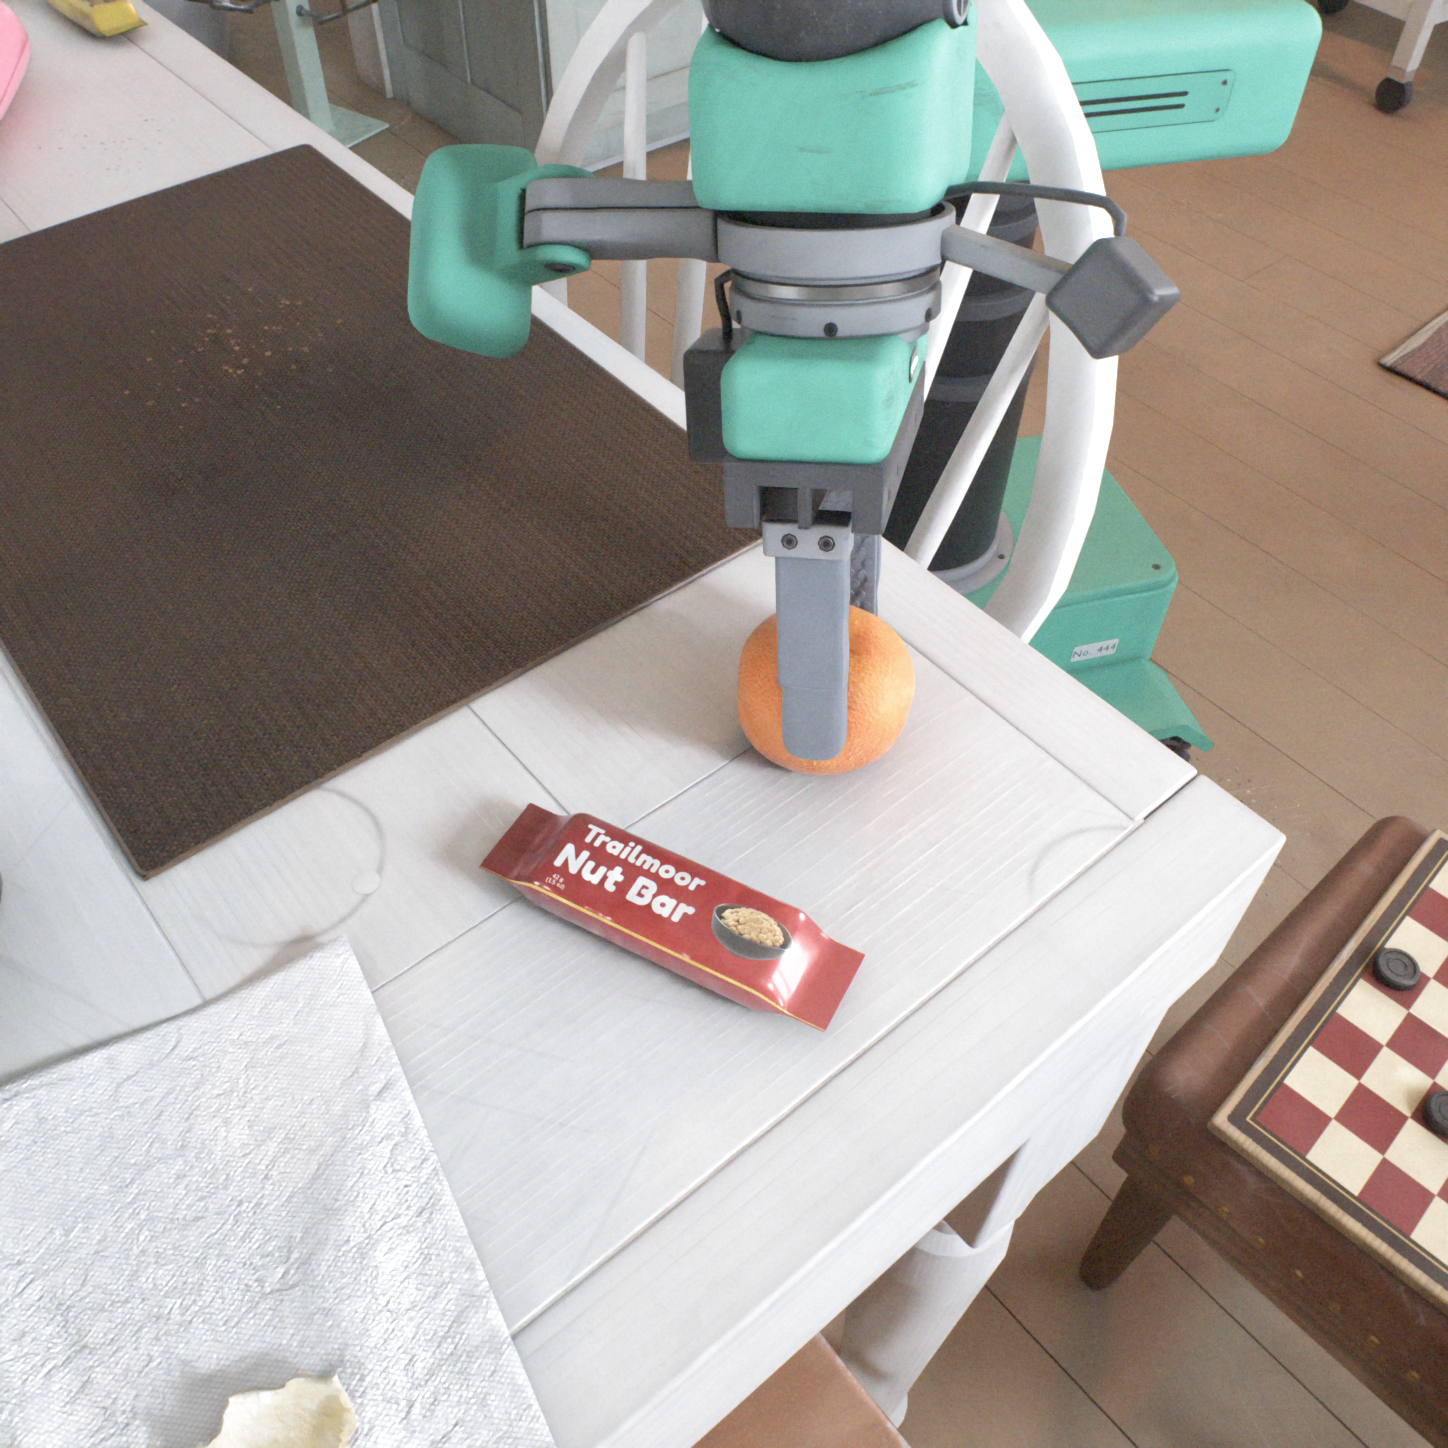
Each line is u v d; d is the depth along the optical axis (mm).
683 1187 361
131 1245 346
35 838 435
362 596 512
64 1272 341
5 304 651
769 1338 368
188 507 547
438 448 575
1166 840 443
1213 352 1992
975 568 1271
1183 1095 792
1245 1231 794
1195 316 2059
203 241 693
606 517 546
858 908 423
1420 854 896
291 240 695
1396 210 2314
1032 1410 1007
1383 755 1459
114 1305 336
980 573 1275
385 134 2437
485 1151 367
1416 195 2356
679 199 372
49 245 690
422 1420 319
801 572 383
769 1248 350
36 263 678
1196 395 1915
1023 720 478
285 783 450
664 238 377
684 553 532
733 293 377
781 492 372
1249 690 1522
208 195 728
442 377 612
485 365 618
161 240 694
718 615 511
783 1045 390
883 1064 387
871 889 428
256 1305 337
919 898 426
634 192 375
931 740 471
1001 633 507
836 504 454
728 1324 337
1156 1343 1042
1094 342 345
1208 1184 799
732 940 390
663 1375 328
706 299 2063
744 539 538
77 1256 344
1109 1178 1133
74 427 583
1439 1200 734
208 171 751
